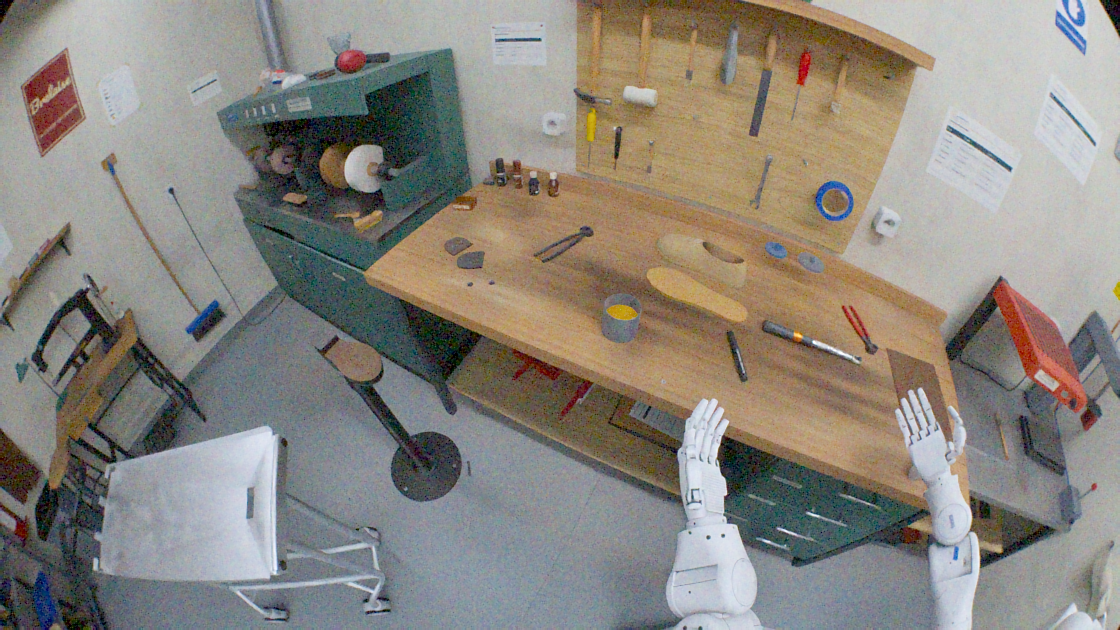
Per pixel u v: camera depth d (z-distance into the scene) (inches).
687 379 29.94
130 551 15.47
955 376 29.86
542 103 43.87
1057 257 15.71
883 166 27.29
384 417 45.31
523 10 35.03
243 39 49.96
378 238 45.11
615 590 46.89
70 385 33.02
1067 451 16.69
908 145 24.45
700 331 33.39
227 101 55.20
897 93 21.52
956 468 20.95
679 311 35.13
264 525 20.72
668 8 28.17
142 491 19.92
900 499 21.78
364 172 46.21
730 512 41.91
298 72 57.53
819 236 37.02
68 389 32.28
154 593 33.79
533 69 40.72
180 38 35.39
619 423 56.66
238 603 39.19
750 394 28.66
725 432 27.80
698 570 14.61
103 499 17.58
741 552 14.29
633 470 51.81
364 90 33.51
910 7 14.86
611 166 45.43
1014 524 23.99
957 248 26.67
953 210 24.74
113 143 32.67
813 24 22.12
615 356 31.72
